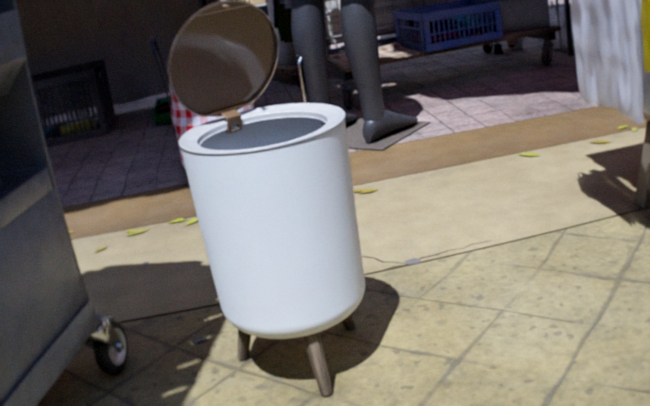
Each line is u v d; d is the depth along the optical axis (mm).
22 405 818
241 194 921
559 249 1390
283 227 938
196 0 3250
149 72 3291
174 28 3269
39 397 861
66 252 1005
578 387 963
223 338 1222
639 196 1523
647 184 1493
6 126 967
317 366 1018
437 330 1169
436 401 984
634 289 1197
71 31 3150
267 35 1083
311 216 950
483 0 2917
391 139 2251
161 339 1237
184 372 1126
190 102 1045
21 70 938
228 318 1032
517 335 1120
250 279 965
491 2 2865
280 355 1151
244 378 1095
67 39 3154
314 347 1016
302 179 931
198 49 1016
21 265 881
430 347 1123
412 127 2353
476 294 1268
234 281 979
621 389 940
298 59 2270
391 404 991
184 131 1972
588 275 1272
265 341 1199
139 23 3216
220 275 997
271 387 1064
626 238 1390
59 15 3114
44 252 943
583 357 1032
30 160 981
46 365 893
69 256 1012
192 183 969
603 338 1071
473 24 2790
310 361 1024
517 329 1137
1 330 813
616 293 1194
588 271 1286
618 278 1243
